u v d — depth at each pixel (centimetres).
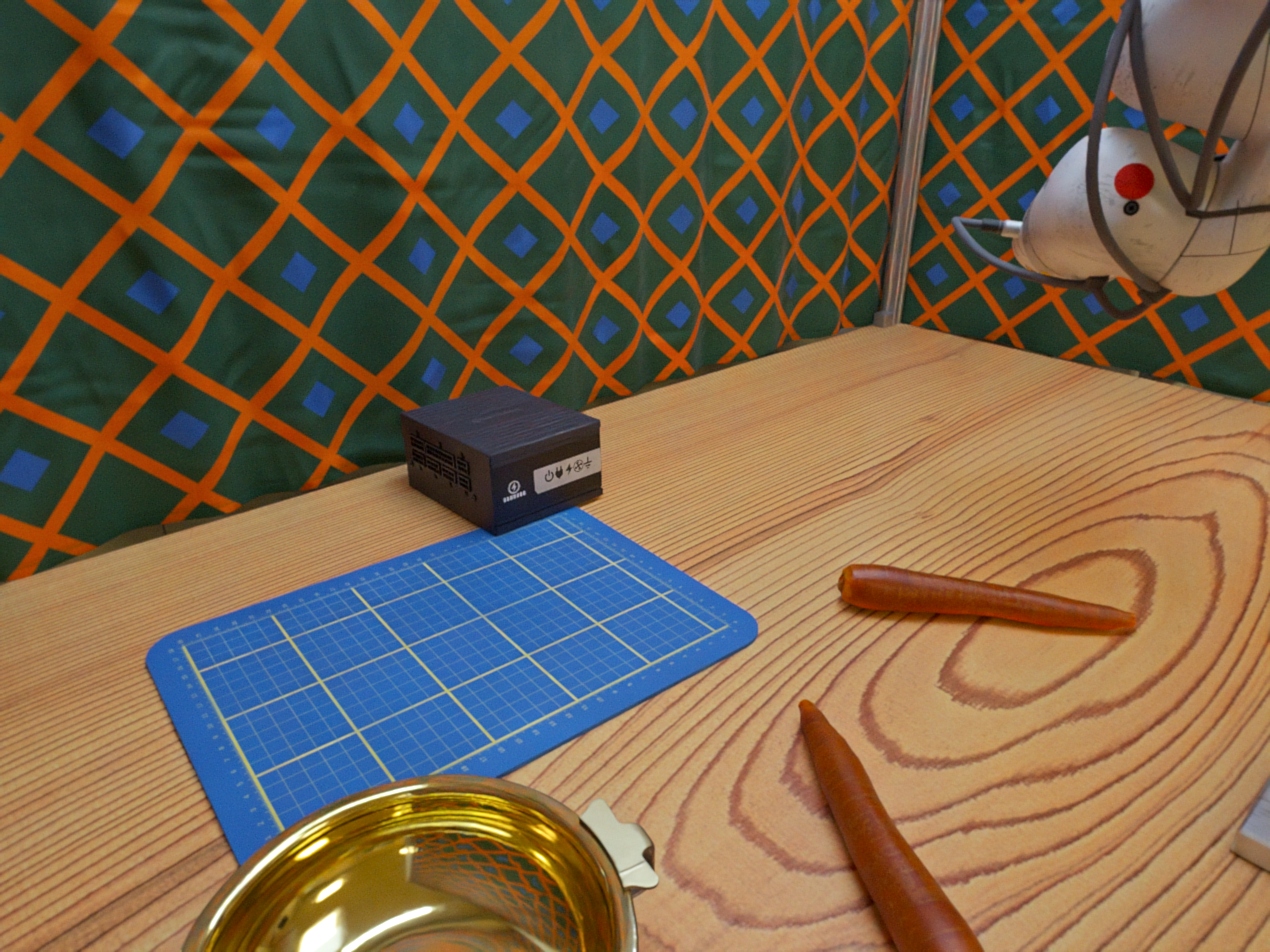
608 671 47.8
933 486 70.2
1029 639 51.2
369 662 48.5
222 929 29.0
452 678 47.2
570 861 33.2
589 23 74.2
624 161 80.3
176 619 52.7
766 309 100.4
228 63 56.4
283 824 38.0
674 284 90.3
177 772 41.2
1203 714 45.3
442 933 33.0
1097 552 60.6
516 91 70.9
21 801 39.5
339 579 56.4
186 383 60.6
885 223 110.9
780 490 69.4
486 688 46.5
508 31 68.9
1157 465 74.2
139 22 52.8
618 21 75.3
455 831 35.0
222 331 62.2
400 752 42.1
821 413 85.3
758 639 51.1
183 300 58.8
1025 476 72.1
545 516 64.2
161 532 70.7
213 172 58.4
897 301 113.9
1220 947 33.2
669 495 68.5
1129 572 58.2
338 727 43.6
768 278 98.9
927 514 65.8
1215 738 43.6
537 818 33.5
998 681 47.7
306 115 61.2
